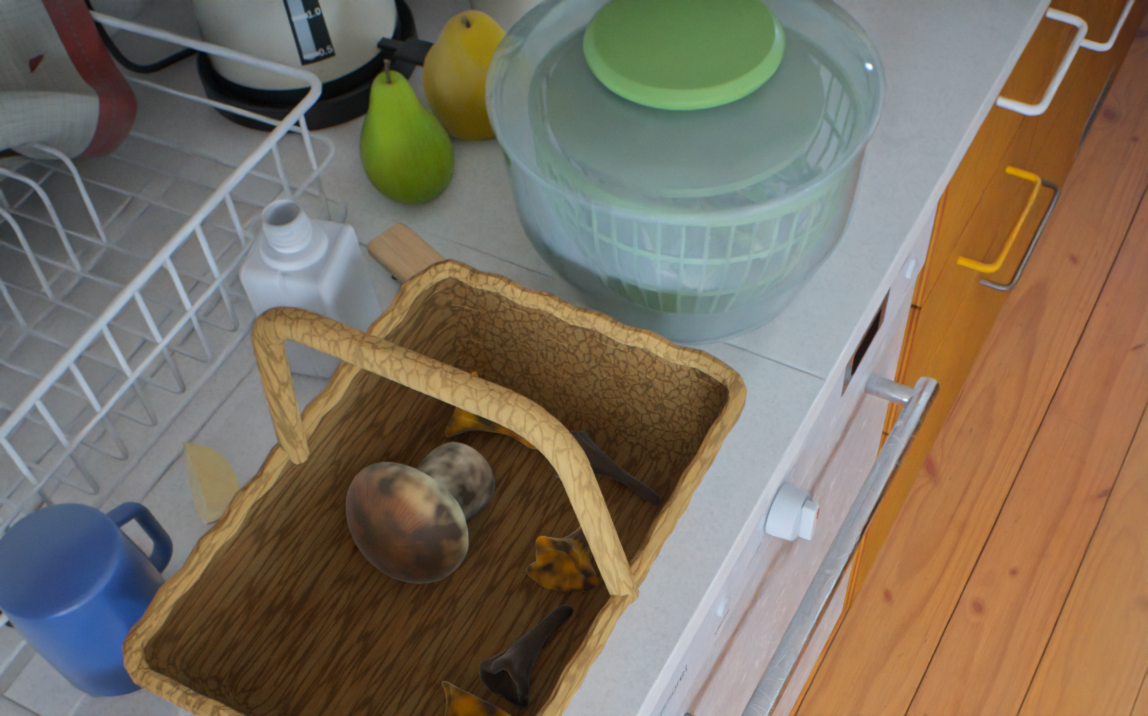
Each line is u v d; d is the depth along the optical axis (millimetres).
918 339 1160
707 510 748
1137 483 1803
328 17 852
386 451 736
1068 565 1741
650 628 711
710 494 754
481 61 836
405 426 745
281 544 683
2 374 811
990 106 941
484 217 866
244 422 786
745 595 928
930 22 958
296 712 681
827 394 811
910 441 1010
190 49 954
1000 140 1126
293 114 736
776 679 906
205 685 656
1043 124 1380
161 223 872
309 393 796
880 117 906
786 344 807
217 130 917
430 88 862
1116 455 1827
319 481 696
